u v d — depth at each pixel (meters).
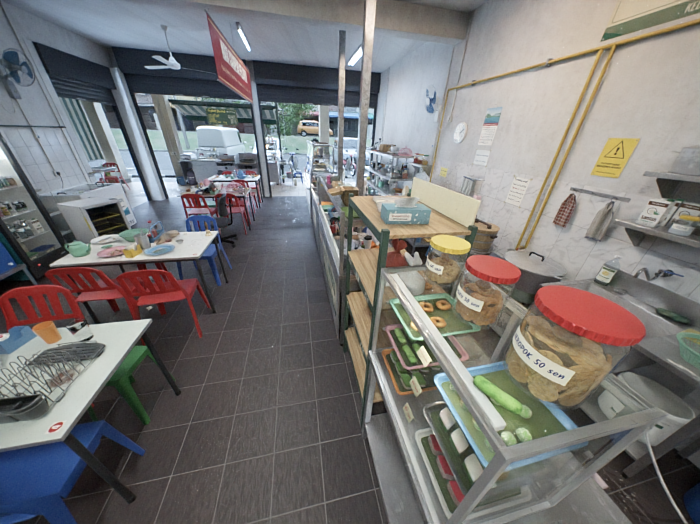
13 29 3.488
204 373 2.012
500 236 2.954
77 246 2.164
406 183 5.384
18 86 3.517
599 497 0.760
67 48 4.343
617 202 1.851
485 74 3.011
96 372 1.184
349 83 6.362
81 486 1.357
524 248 2.593
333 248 2.159
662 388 1.537
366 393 1.403
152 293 2.056
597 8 1.889
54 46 4.103
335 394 1.893
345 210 1.841
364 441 1.610
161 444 1.550
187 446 1.546
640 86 1.687
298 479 1.420
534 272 2.087
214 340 2.330
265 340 2.355
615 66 1.809
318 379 2.002
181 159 8.122
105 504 1.297
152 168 6.338
